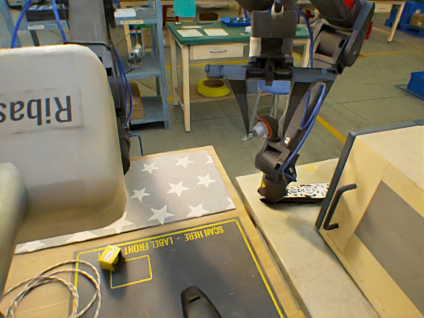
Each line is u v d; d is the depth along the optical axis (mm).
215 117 2618
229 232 583
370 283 505
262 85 2084
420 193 384
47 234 127
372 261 492
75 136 112
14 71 117
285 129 368
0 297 74
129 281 490
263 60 363
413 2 6228
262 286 490
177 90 2594
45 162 106
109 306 453
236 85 360
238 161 2097
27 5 425
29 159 105
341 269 578
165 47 4369
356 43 524
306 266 582
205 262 525
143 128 2428
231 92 2593
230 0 3903
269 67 356
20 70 118
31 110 112
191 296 451
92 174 109
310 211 706
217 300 468
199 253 541
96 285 474
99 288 477
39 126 110
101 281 487
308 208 714
